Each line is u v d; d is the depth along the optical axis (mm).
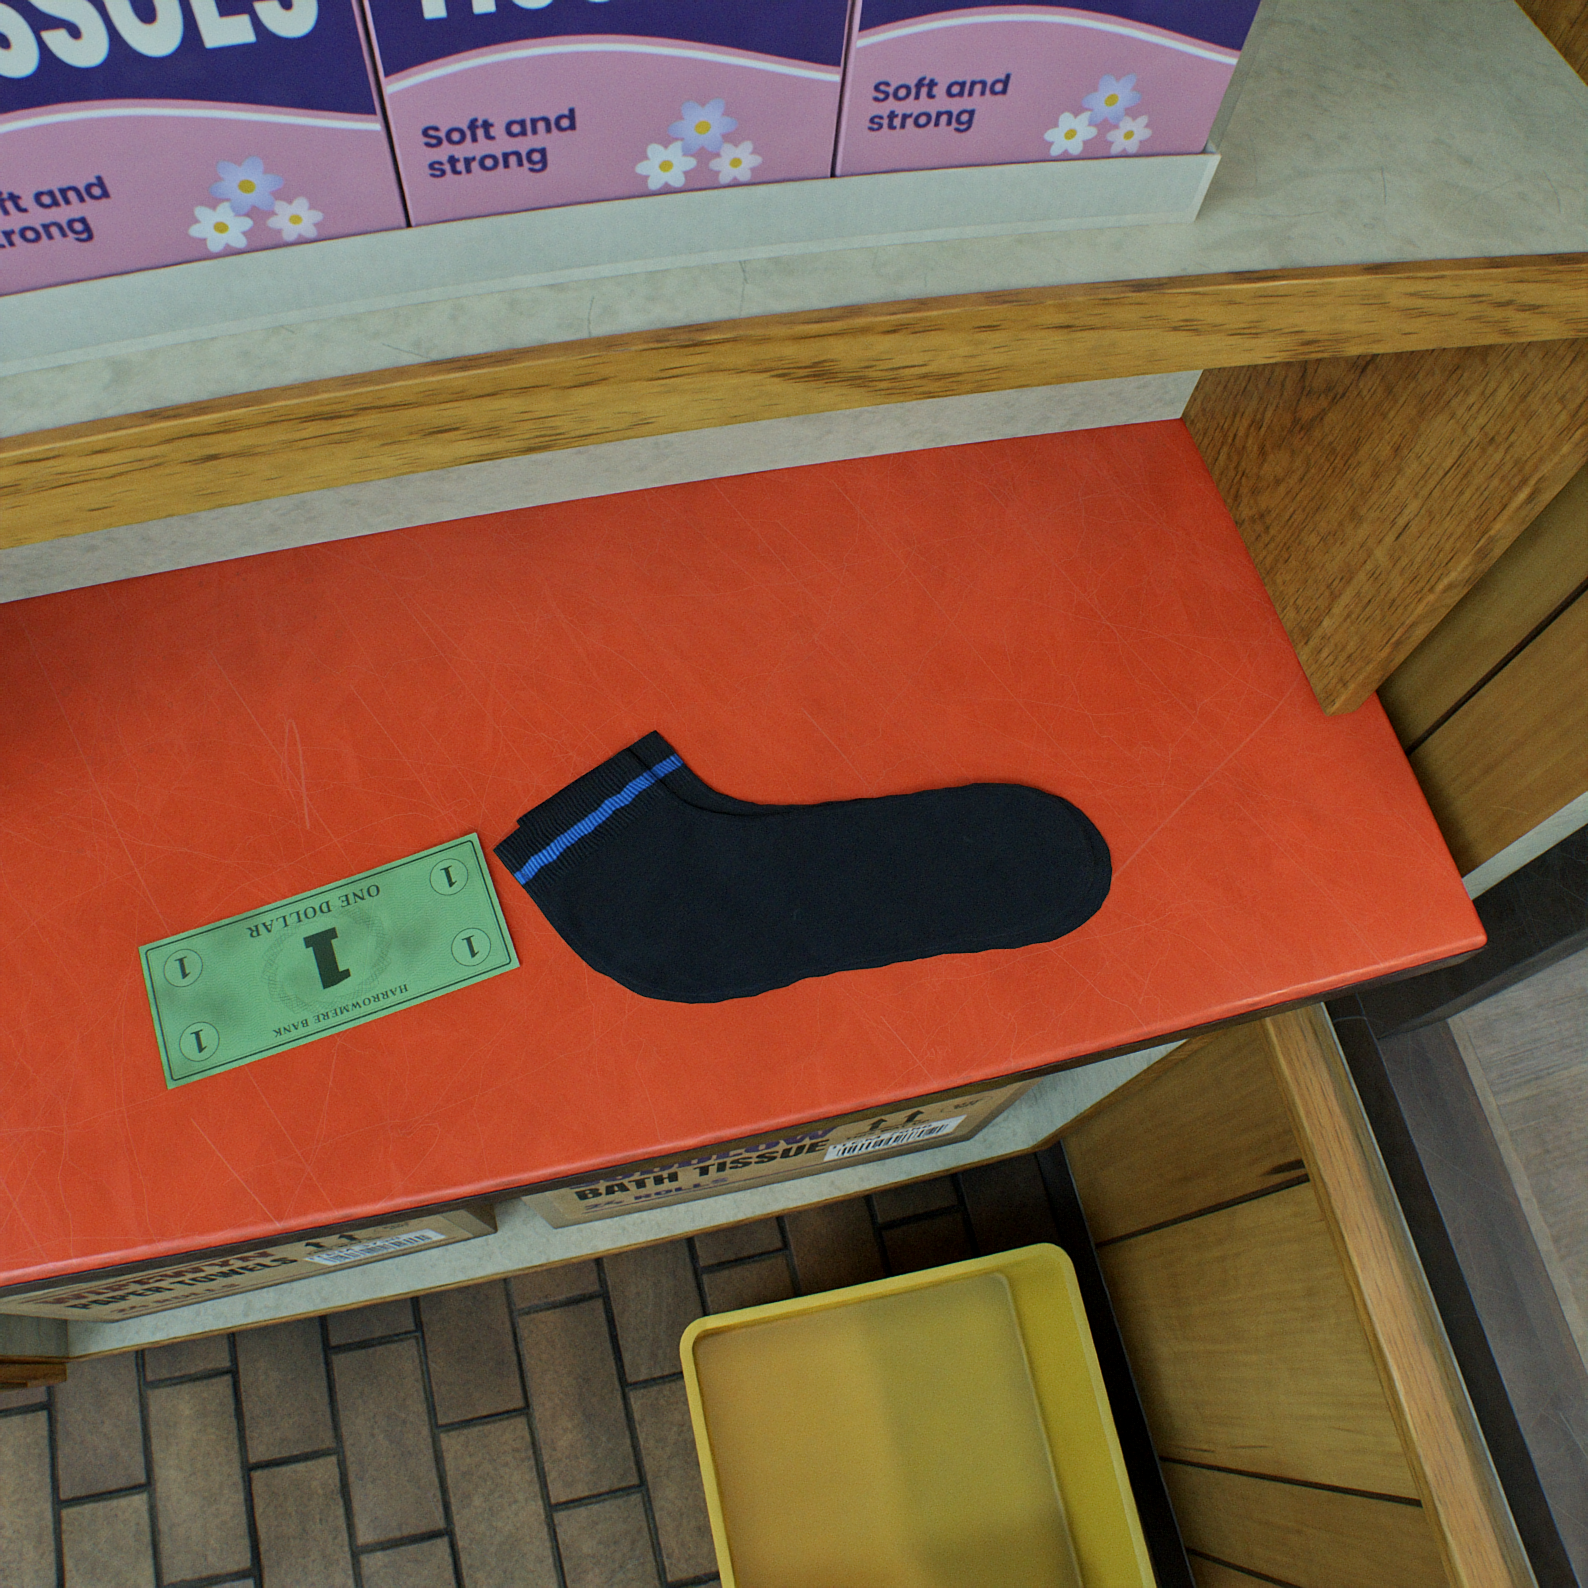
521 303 288
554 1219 1137
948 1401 1272
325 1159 484
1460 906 572
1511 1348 706
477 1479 1206
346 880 535
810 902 544
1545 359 421
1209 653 622
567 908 535
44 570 569
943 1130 1154
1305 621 609
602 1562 1182
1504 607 545
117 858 531
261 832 542
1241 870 571
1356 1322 776
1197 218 321
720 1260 1322
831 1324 1298
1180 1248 1046
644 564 618
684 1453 1234
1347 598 571
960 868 556
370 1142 489
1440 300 330
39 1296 904
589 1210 1125
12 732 552
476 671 585
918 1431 1257
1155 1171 1074
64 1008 500
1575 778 521
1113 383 648
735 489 642
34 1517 1147
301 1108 492
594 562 616
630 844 549
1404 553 523
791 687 594
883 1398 1269
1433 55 371
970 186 293
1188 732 601
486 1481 1206
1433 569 507
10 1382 1014
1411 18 380
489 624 596
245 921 523
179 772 551
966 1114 1091
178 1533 1156
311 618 591
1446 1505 705
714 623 606
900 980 536
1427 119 355
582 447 597
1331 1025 837
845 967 533
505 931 529
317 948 521
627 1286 1303
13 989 501
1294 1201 837
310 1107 493
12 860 526
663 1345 1279
